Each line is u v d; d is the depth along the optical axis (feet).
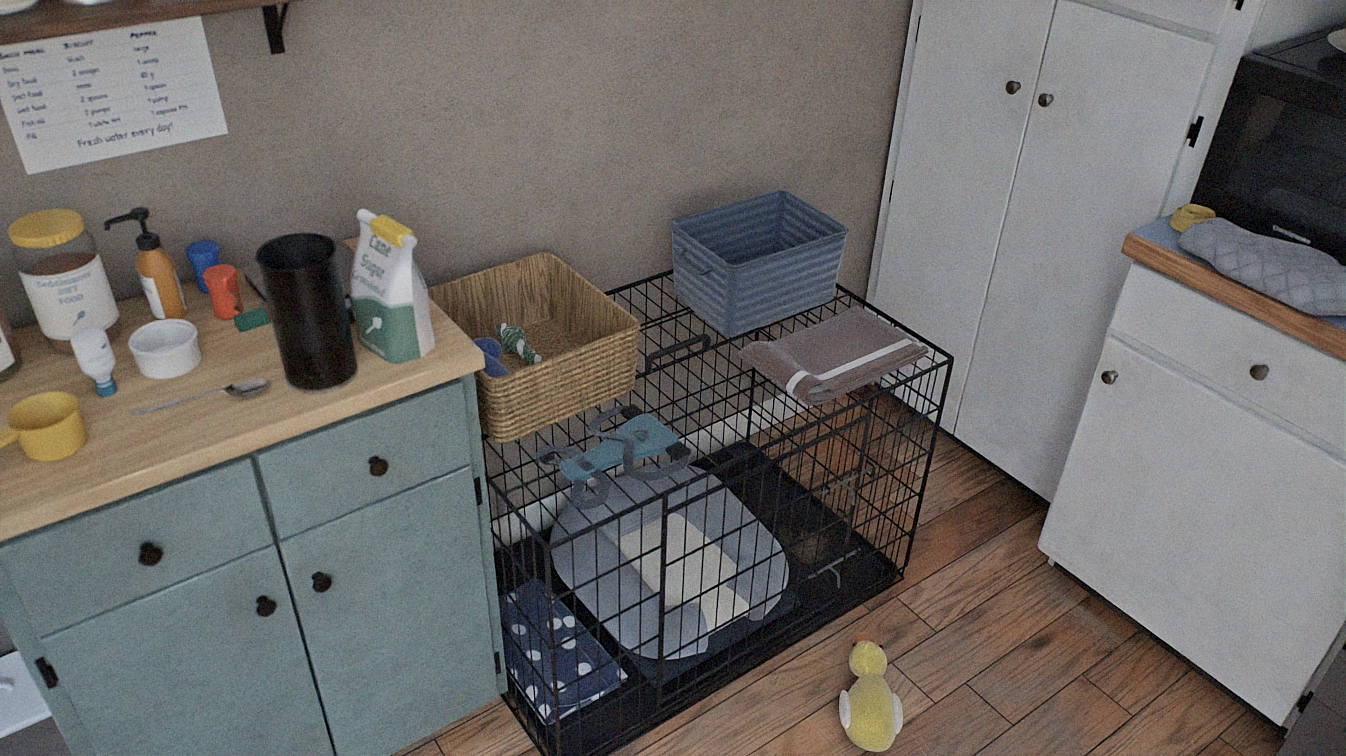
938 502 8.639
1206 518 6.442
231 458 4.532
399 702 6.021
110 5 4.265
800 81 7.552
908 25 7.934
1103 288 7.124
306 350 4.625
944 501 8.651
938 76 7.688
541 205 6.727
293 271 4.389
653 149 7.050
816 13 7.316
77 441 4.373
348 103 5.628
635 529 7.819
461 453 5.343
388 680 5.871
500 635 6.371
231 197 5.503
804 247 6.701
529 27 6.045
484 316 6.594
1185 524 6.583
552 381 5.795
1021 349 7.897
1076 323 7.403
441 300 6.345
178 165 5.262
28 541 4.185
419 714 6.182
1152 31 6.250
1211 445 6.247
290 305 4.486
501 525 7.948
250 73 5.249
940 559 8.108
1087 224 7.061
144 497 4.399
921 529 8.373
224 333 5.144
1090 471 7.067
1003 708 7.000
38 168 4.885
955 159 7.815
